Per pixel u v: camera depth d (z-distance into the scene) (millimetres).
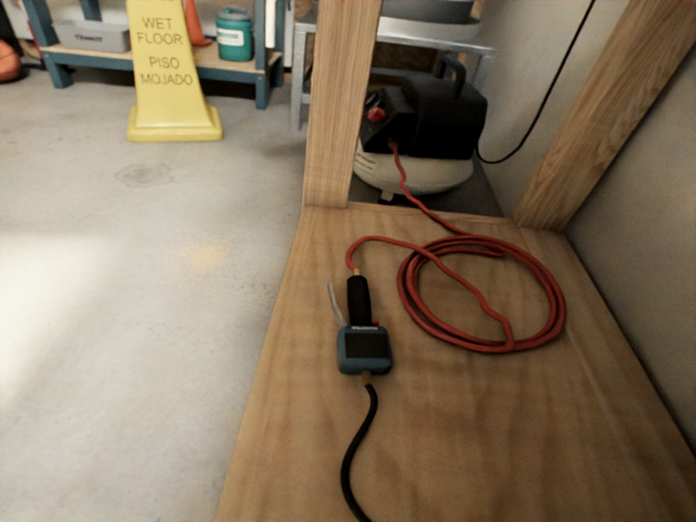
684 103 652
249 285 943
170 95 1400
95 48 1665
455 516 430
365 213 888
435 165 1171
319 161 808
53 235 1000
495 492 454
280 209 1207
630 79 664
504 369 596
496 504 444
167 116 1440
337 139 770
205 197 1213
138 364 745
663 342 623
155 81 1357
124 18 1966
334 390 537
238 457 454
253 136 1595
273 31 1357
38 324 787
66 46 1658
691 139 629
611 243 784
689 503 466
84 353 749
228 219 1138
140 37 1256
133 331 802
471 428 515
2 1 1916
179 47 1307
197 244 1037
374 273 734
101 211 1100
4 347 737
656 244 670
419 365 585
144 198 1173
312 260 743
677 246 626
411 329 638
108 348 764
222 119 1697
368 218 873
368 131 1150
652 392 591
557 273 797
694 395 554
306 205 886
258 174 1359
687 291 595
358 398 532
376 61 2184
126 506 561
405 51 2140
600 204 836
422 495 443
